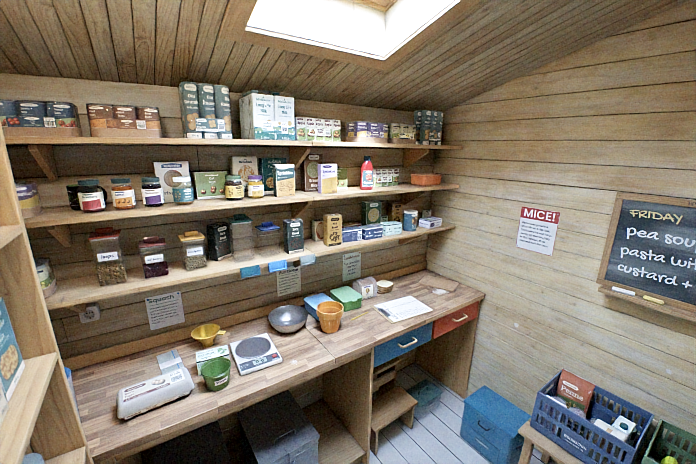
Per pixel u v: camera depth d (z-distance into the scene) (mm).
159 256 1214
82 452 795
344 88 1546
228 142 1215
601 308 1509
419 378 2513
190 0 825
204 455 1403
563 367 1696
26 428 524
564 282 1640
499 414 1810
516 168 1775
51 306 1003
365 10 1185
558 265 1655
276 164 1438
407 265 2362
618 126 1358
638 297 1347
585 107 1453
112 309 1320
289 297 1825
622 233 1389
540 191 1682
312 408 2070
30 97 1032
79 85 1101
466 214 2100
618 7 1117
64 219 976
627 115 1326
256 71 1258
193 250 1299
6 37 829
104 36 905
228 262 1414
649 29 1220
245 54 1126
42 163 991
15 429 520
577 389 1528
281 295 1789
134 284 1167
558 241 1639
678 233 1228
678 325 1271
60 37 874
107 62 1035
